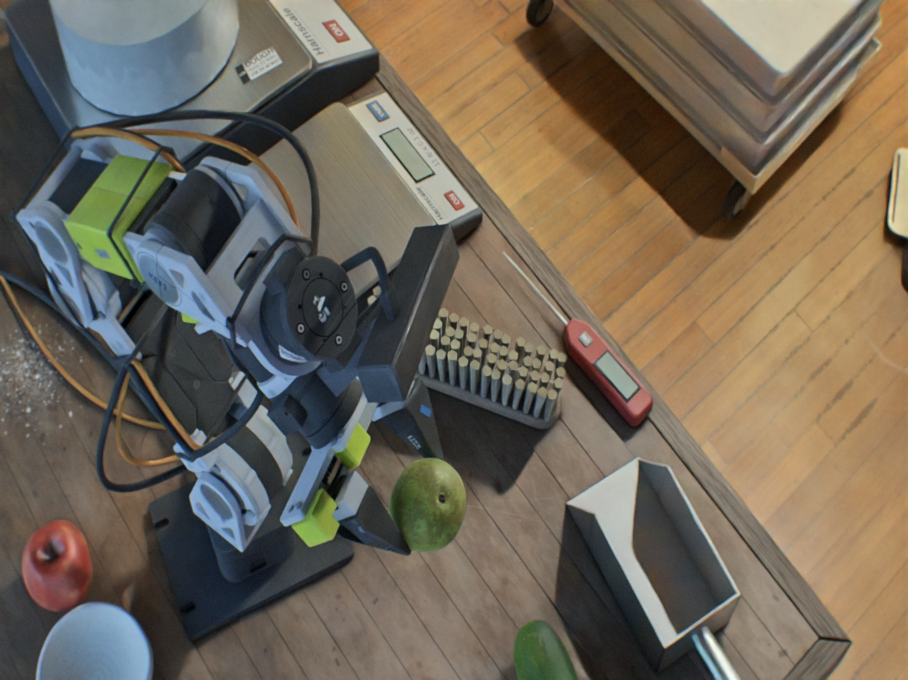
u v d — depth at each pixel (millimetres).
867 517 2276
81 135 997
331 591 1211
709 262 2522
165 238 858
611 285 2489
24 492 1244
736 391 2389
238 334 851
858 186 2625
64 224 948
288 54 1406
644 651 1188
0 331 1329
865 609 2193
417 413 971
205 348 1078
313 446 938
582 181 2602
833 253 2543
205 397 1075
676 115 2529
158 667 1169
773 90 2295
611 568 1198
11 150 1443
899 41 2829
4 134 1454
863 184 2629
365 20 2788
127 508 1242
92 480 1254
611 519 1251
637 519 1251
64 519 1233
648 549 1237
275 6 1460
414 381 978
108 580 1206
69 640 1155
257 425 1097
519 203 2571
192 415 1066
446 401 1309
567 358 1336
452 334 1272
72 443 1272
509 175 2603
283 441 1109
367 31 2773
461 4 2818
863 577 2221
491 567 1228
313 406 914
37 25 1423
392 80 1502
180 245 857
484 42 2768
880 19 2541
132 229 896
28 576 1149
